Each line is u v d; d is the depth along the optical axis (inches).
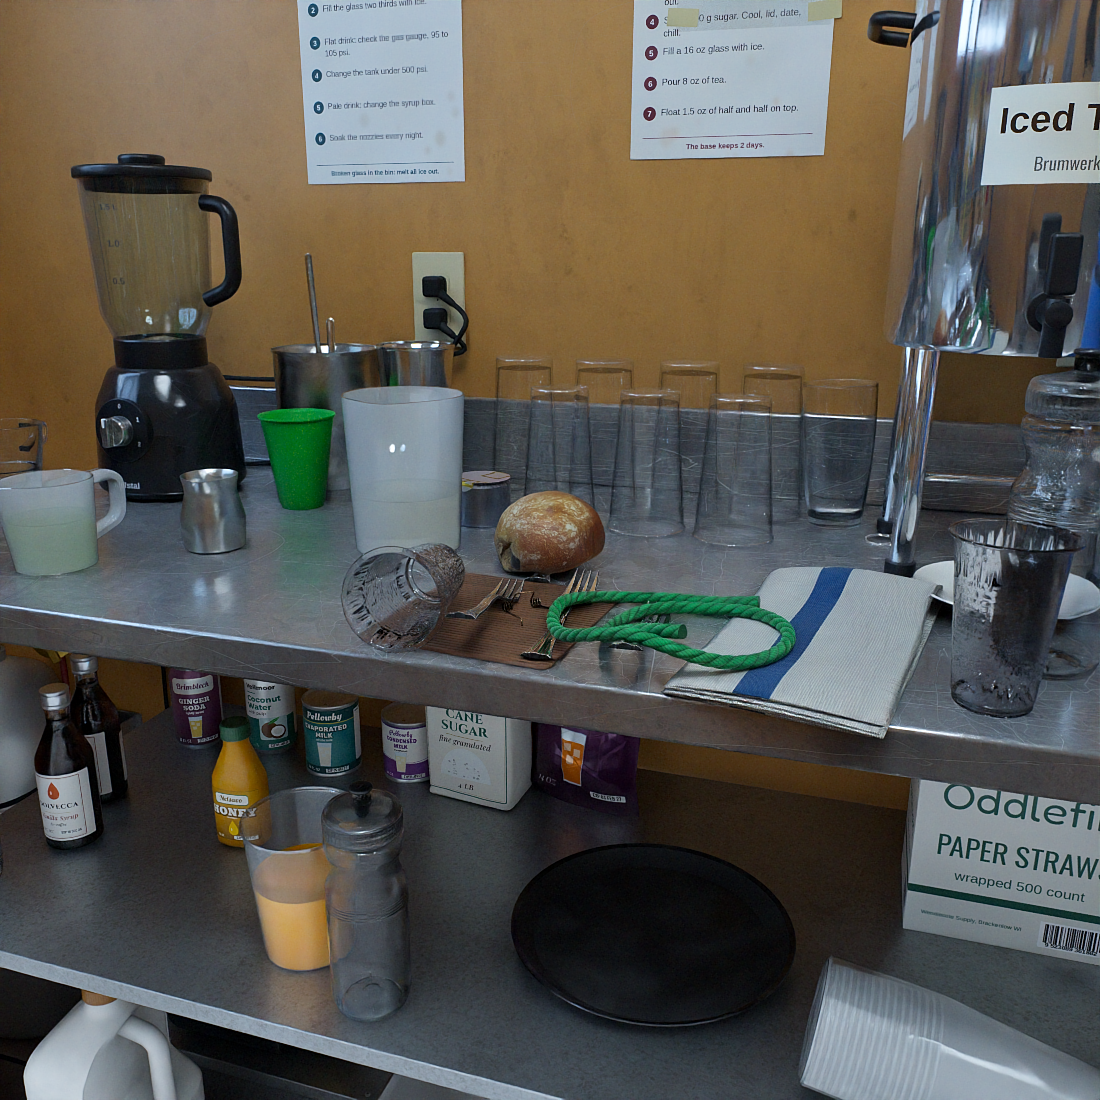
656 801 49.61
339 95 48.80
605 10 44.12
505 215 47.95
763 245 44.75
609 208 46.37
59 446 60.00
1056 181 30.01
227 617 31.52
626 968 37.78
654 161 45.20
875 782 49.94
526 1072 33.23
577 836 46.63
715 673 26.53
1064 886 37.87
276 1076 53.05
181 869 44.05
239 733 44.30
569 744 48.21
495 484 41.37
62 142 54.32
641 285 46.87
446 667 27.97
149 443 44.54
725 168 44.36
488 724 47.48
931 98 32.14
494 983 37.26
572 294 47.99
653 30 43.69
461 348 50.46
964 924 39.52
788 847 45.81
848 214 43.34
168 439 44.80
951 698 25.97
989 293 31.61
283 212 51.44
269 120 50.32
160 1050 44.45
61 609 32.17
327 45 48.31
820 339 45.08
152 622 31.08
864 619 30.25
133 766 52.80
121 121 52.88
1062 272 29.24
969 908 39.27
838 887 42.94
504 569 35.78
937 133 32.03
